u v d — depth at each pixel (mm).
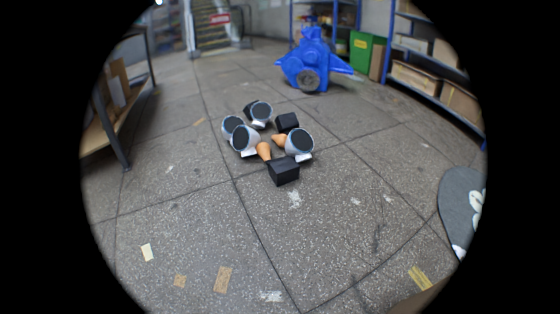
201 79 2008
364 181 822
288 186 807
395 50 1783
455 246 502
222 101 1465
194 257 556
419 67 1629
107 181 790
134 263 493
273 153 968
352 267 537
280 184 801
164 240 589
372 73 1948
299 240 622
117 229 585
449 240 546
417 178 825
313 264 555
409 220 651
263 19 5015
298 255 580
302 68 1524
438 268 470
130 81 1660
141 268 485
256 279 516
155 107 1492
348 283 496
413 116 1351
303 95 1531
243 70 2180
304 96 1515
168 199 736
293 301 463
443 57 1144
